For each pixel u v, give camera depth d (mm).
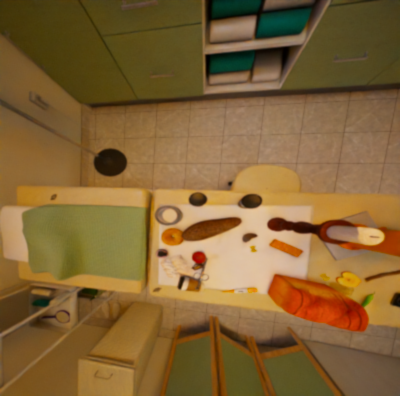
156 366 1016
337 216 463
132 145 1248
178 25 661
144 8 611
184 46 742
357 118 1008
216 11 655
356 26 636
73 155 1172
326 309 357
